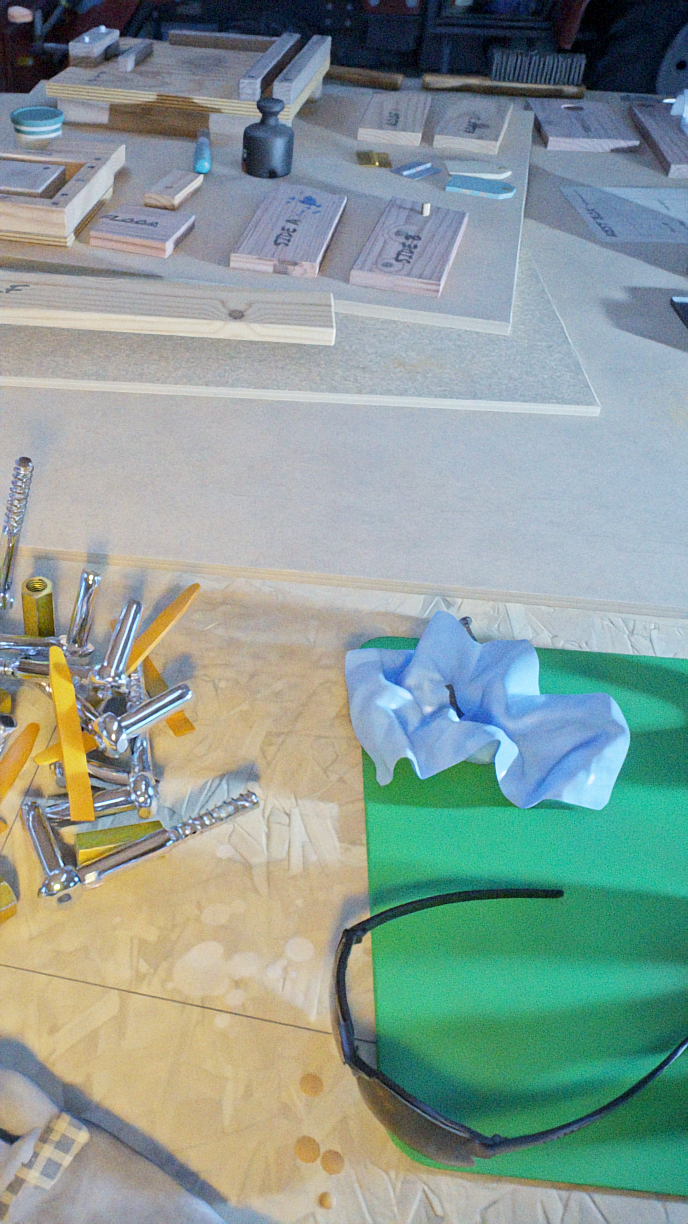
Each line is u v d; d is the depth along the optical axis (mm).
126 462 1001
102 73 1751
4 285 1152
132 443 1028
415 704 723
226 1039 574
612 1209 510
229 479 981
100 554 892
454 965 608
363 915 636
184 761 729
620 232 1472
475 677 762
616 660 810
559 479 987
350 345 1173
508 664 739
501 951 615
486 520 935
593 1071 560
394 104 1803
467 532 920
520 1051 569
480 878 654
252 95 1626
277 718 761
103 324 1111
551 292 1316
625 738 695
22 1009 587
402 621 846
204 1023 581
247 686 786
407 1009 587
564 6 3975
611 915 635
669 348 1200
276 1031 578
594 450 1028
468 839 677
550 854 669
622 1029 579
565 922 631
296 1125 539
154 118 1703
